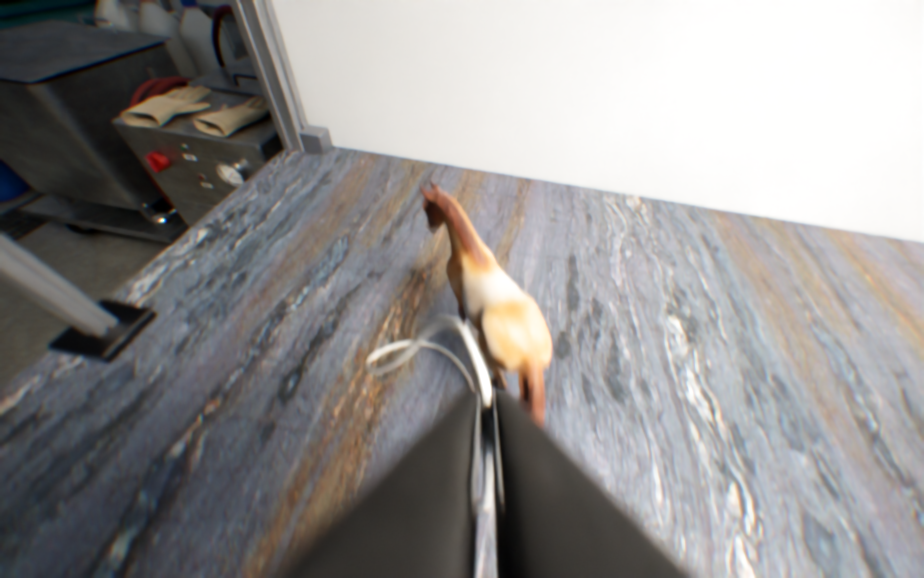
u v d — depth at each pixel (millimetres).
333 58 503
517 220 507
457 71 485
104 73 1071
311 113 577
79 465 259
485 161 583
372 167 578
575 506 64
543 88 480
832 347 389
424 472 74
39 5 2291
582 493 67
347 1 446
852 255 510
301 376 319
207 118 749
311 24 474
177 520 241
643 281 439
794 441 312
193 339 337
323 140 580
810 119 448
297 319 361
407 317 374
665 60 430
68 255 1434
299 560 52
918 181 480
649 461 291
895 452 312
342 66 509
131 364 315
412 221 487
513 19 427
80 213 1344
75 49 1089
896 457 309
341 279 404
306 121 585
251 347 336
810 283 461
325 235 454
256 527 241
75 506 242
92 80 1044
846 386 356
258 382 312
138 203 1253
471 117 531
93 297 1302
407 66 492
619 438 302
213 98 905
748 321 406
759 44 401
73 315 294
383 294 393
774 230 540
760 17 383
